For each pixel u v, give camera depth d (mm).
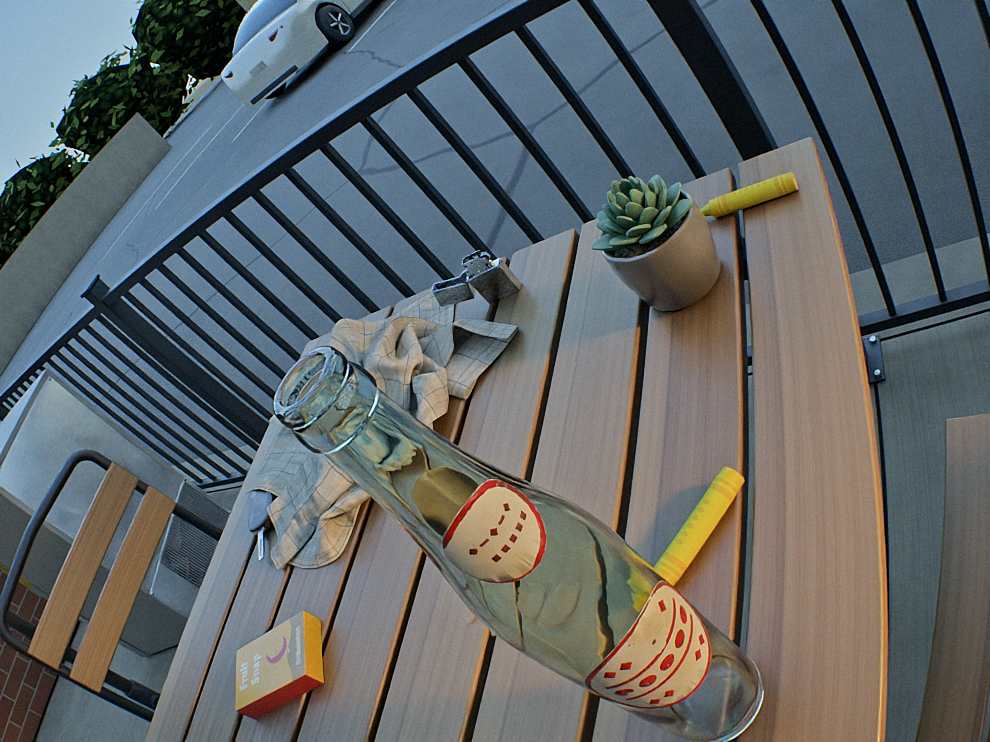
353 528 624
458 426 631
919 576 918
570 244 703
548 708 389
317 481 649
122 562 1073
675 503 433
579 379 566
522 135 1055
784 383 435
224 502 2515
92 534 1053
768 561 365
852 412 387
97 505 1079
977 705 417
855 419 383
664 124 977
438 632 483
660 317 552
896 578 944
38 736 2345
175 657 669
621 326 575
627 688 246
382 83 1039
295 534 649
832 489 366
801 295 471
